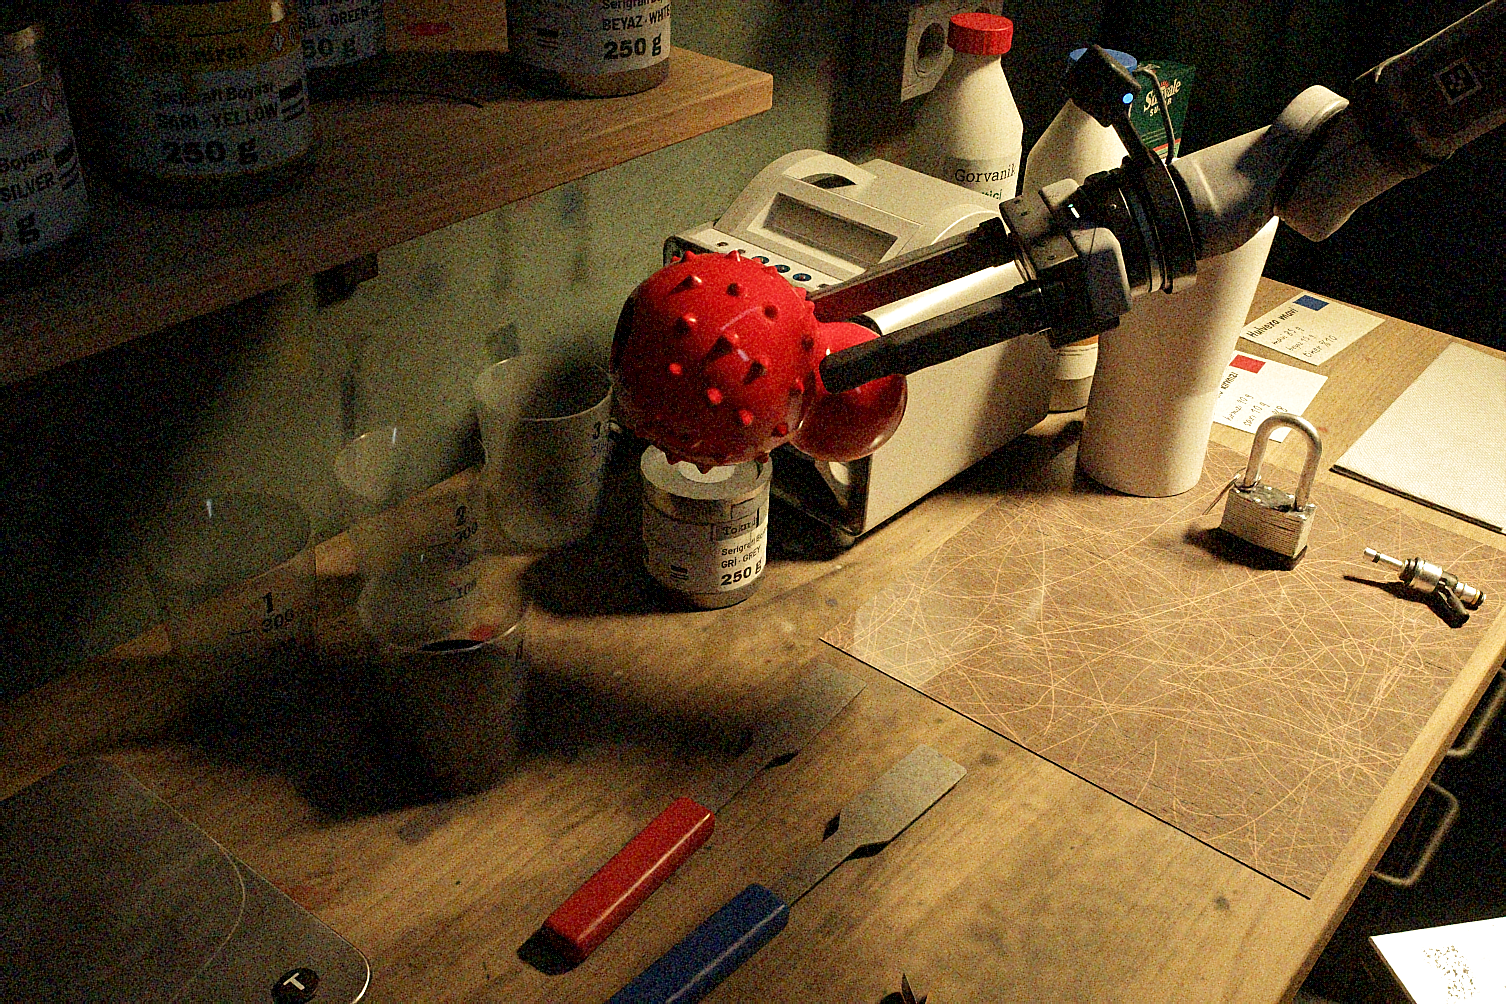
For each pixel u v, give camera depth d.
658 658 0.837
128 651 0.823
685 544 0.851
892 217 0.894
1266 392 1.134
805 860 0.702
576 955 0.650
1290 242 1.714
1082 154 0.994
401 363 0.930
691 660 0.837
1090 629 0.875
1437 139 0.637
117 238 0.517
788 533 0.948
